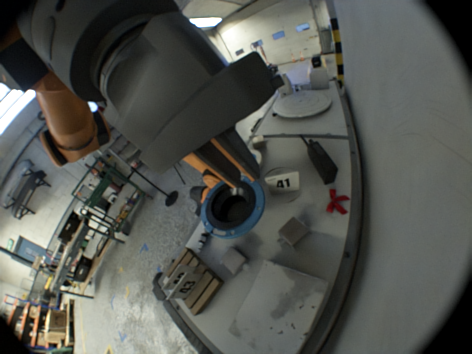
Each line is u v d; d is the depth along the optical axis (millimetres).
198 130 64
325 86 547
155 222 1578
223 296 221
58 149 123
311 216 251
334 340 91
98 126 173
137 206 2173
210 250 315
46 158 1767
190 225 1264
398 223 93
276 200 322
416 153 72
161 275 327
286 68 4032
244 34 4629
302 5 2394
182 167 2202
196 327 184
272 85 53
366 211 219
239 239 301
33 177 1343
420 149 64
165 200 1751
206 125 62
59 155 122
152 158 84
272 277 176
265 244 264
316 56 3017
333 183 266
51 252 1782
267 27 3894
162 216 1587
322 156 265
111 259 1523
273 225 284
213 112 56
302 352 88
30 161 1303
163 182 2213
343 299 150
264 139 513
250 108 53
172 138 70
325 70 489
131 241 1568
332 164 239
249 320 140
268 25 3790
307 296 131
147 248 1321
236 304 199
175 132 67
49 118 69
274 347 95
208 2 2356
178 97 54
